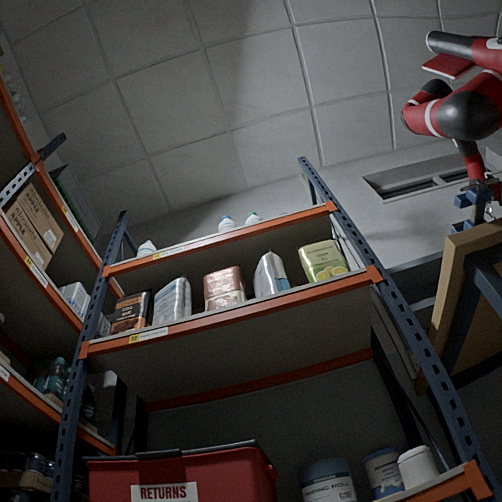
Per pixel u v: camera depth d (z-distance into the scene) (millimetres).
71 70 1784
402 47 1919
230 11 1716
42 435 1011
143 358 1078
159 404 1243
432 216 1744
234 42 1850
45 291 1049
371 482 730
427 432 754
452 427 545
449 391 604
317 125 2261
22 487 649
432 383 644
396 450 773
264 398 1209
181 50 1841
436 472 540
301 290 968
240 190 2501
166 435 1171
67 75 1799
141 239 2362
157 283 1407
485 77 540
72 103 1925
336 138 2330
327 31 1845
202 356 1104
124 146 2176
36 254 1084
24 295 1093
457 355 777
